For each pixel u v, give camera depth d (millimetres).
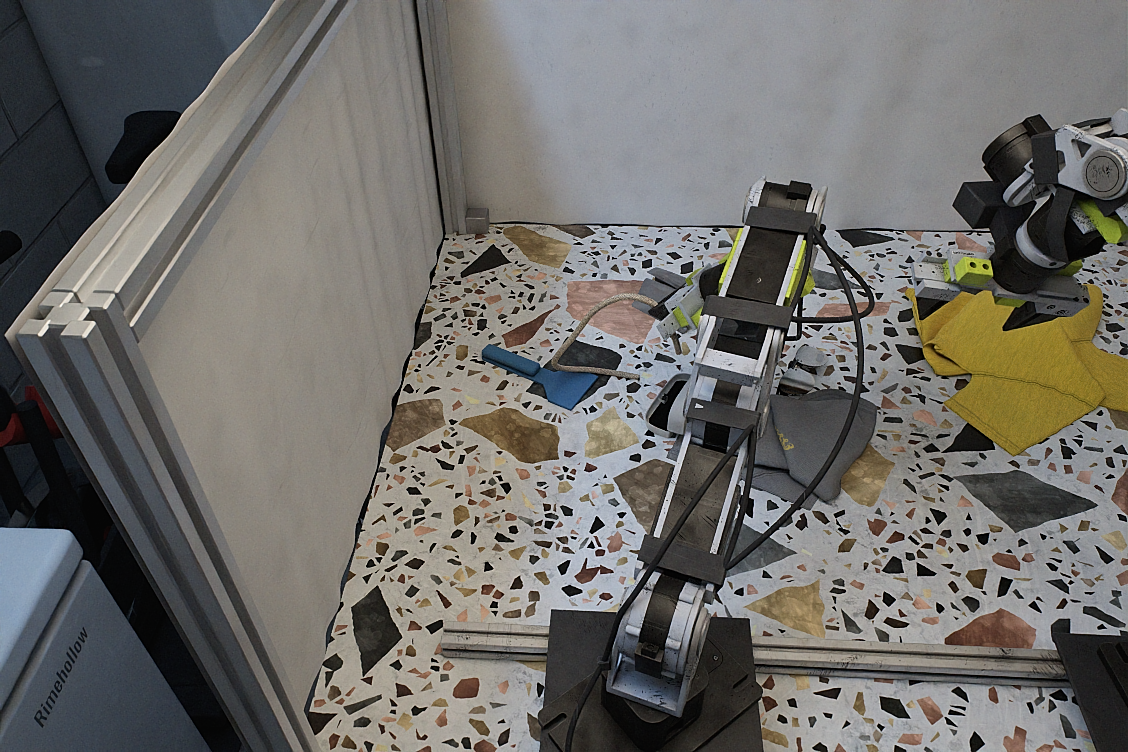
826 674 988
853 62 1440
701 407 879
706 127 1534
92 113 2180
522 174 1625
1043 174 833
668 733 900
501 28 1443
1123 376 1334
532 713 967
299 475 932
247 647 703
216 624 667
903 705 964
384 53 1217
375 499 1195
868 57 1430
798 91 1478
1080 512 1153
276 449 864
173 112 1961
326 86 992
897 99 1478
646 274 1560
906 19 1386
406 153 1352
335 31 873
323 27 855
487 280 1557
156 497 565
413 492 1203
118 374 508
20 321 489
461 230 1660
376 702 981
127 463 544
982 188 960
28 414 1453
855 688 980
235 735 1801
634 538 1138
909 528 1140
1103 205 793
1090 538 1122
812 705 967
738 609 1057
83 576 1173
